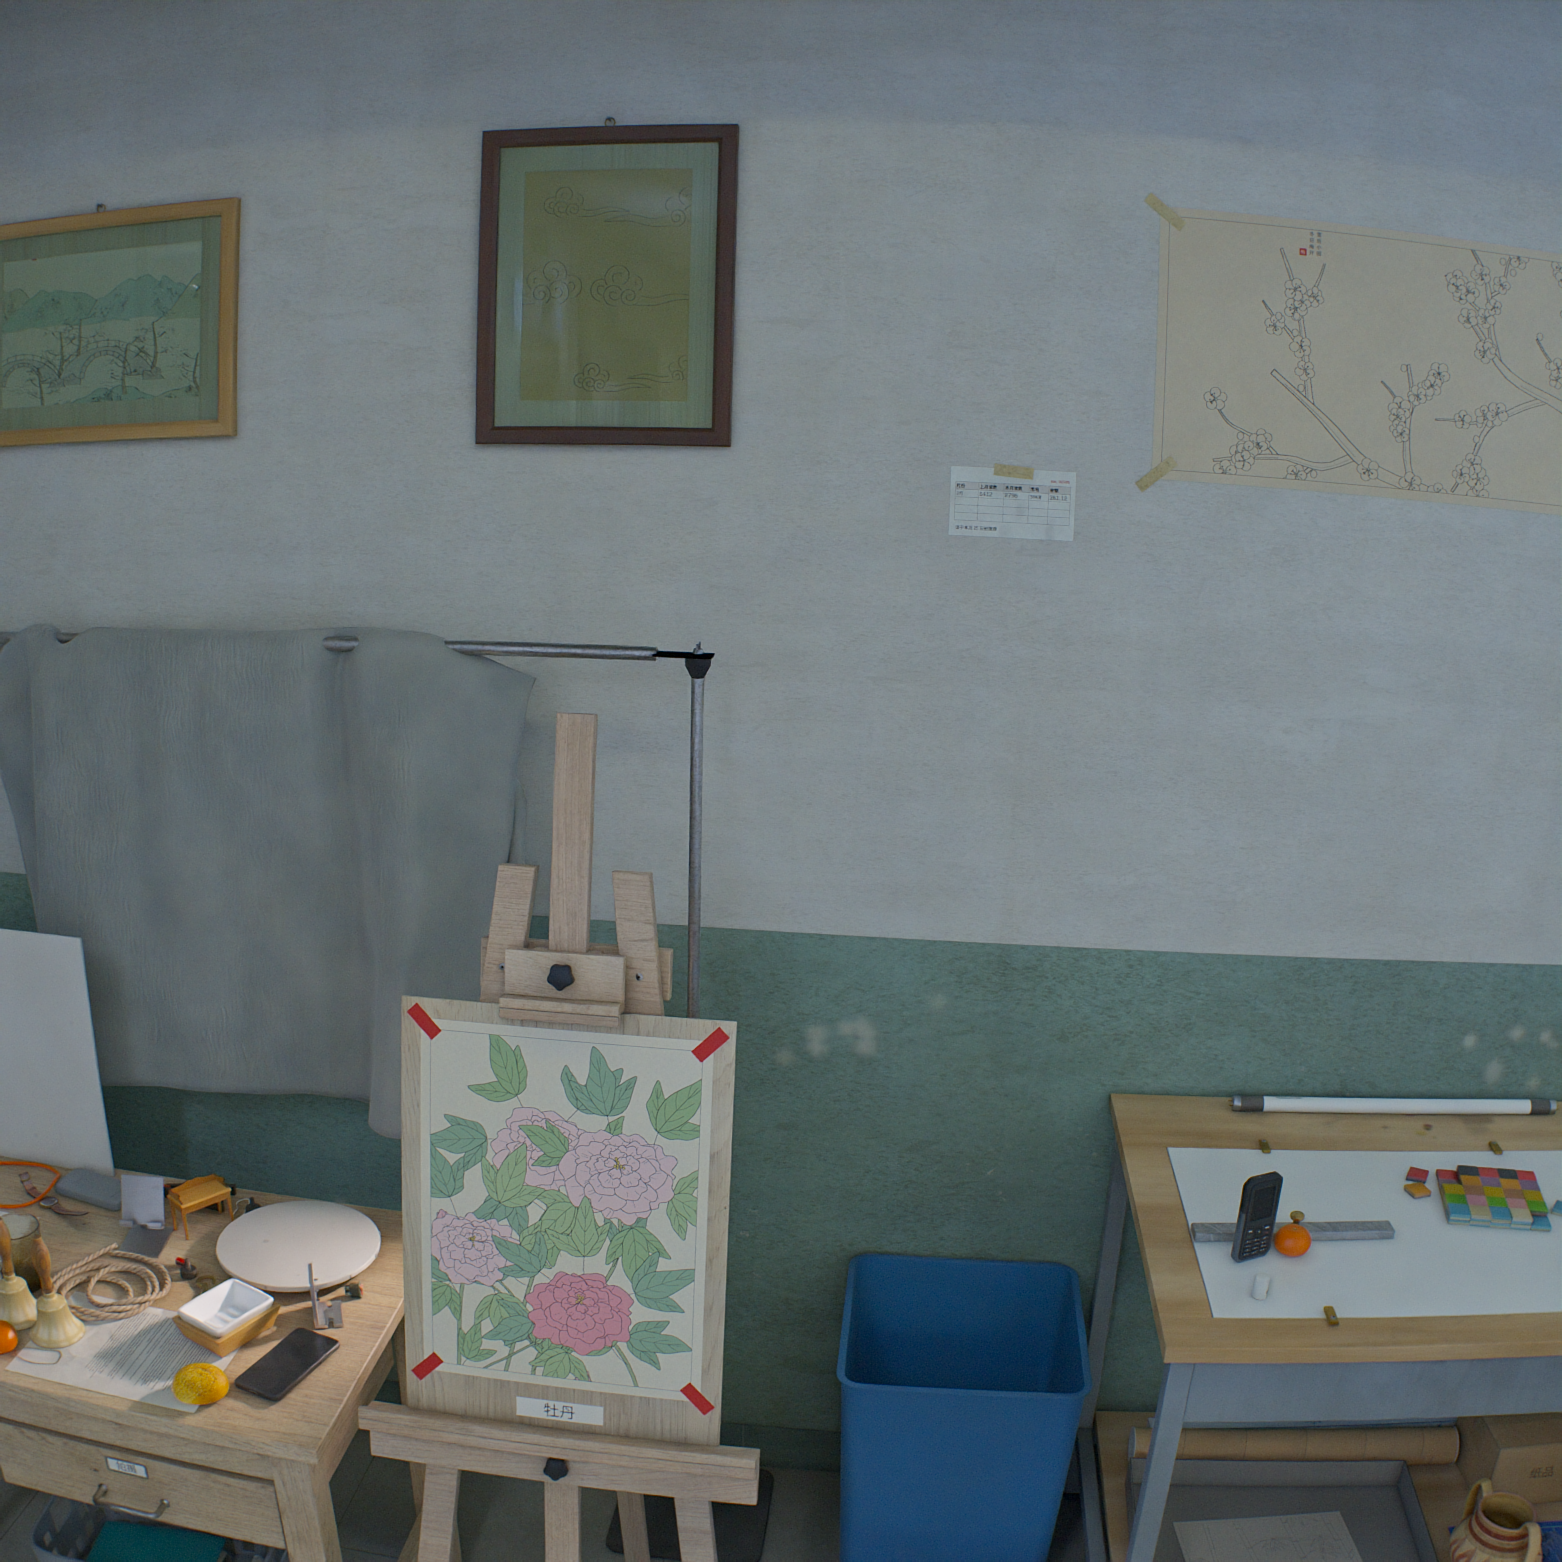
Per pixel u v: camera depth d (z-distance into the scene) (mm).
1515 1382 1735
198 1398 1732
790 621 2338
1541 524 2165
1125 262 2149
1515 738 2251
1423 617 2224
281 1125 2659
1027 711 2331
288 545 2394
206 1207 2224
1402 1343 1720
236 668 2236
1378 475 2180
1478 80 2006
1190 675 2289
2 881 2609
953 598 2302
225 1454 1764
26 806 2428
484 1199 1757
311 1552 1770
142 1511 1762
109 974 2380
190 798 2306
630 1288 1744
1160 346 2173
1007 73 2097
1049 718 2330
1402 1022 2383
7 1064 2266
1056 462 2235
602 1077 1734
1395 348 2129
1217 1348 1738
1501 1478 2211
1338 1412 1770
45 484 2414
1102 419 2211
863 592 2315
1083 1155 2500
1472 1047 2380
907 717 2354
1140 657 2292
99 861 2333
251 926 2356
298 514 2380
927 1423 2199
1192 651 2280
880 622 2323
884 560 2300
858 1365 2592
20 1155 2308
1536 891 2306
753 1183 2577
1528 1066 2377
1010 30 2079
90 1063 2242
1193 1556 2183
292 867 2333
